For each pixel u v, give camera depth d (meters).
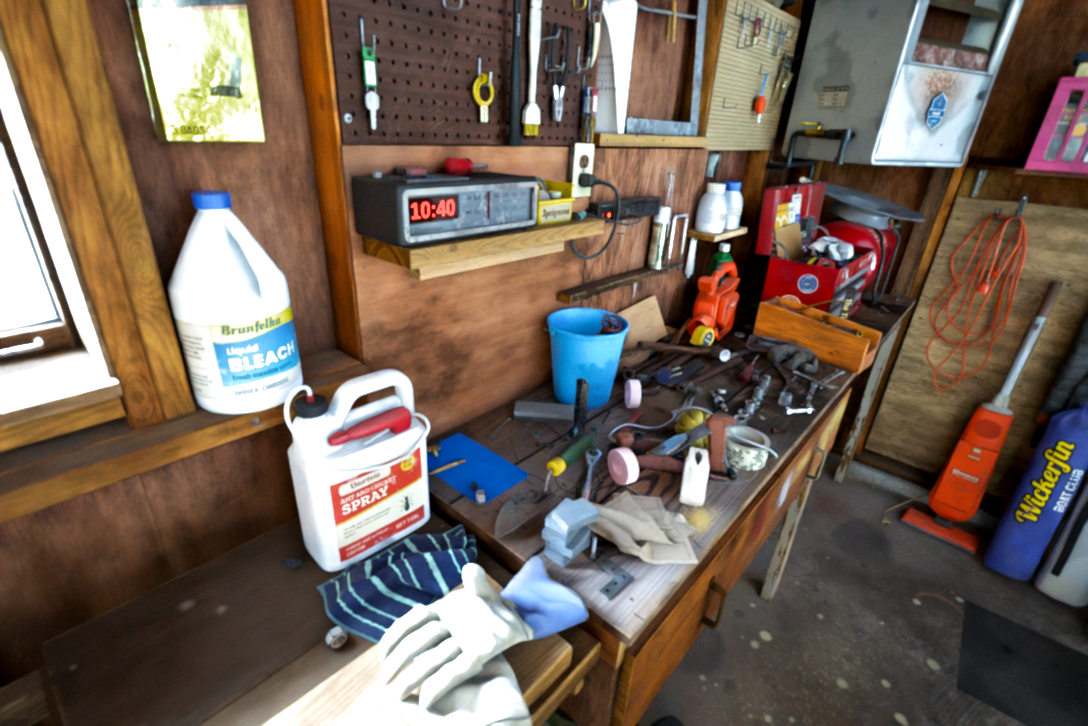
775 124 1.996
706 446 1.080
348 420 0.797
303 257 0.892
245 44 0.705
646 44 1.407
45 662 0.675
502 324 1.180
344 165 0.796
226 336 0.701
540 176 1.122
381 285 0.912
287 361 0.775
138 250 0.647
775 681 1.645
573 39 1.073
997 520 2.321
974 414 2.153
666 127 1.482
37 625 0.768
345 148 0.789
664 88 1.535
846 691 1.626
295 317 0.915
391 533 0.874
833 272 1.658
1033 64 1.880
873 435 2.580
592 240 1.337
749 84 1.732
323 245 0.912
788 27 1.815
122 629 0.723
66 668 0.669
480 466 1.031
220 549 0.946
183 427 0.720
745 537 1.077
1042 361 2.084
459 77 0.901
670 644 0.879
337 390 0.789
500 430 1.161
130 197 0.625
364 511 0.817
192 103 0.685
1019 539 1.998
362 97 0.788
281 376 0.769
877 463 2.623
